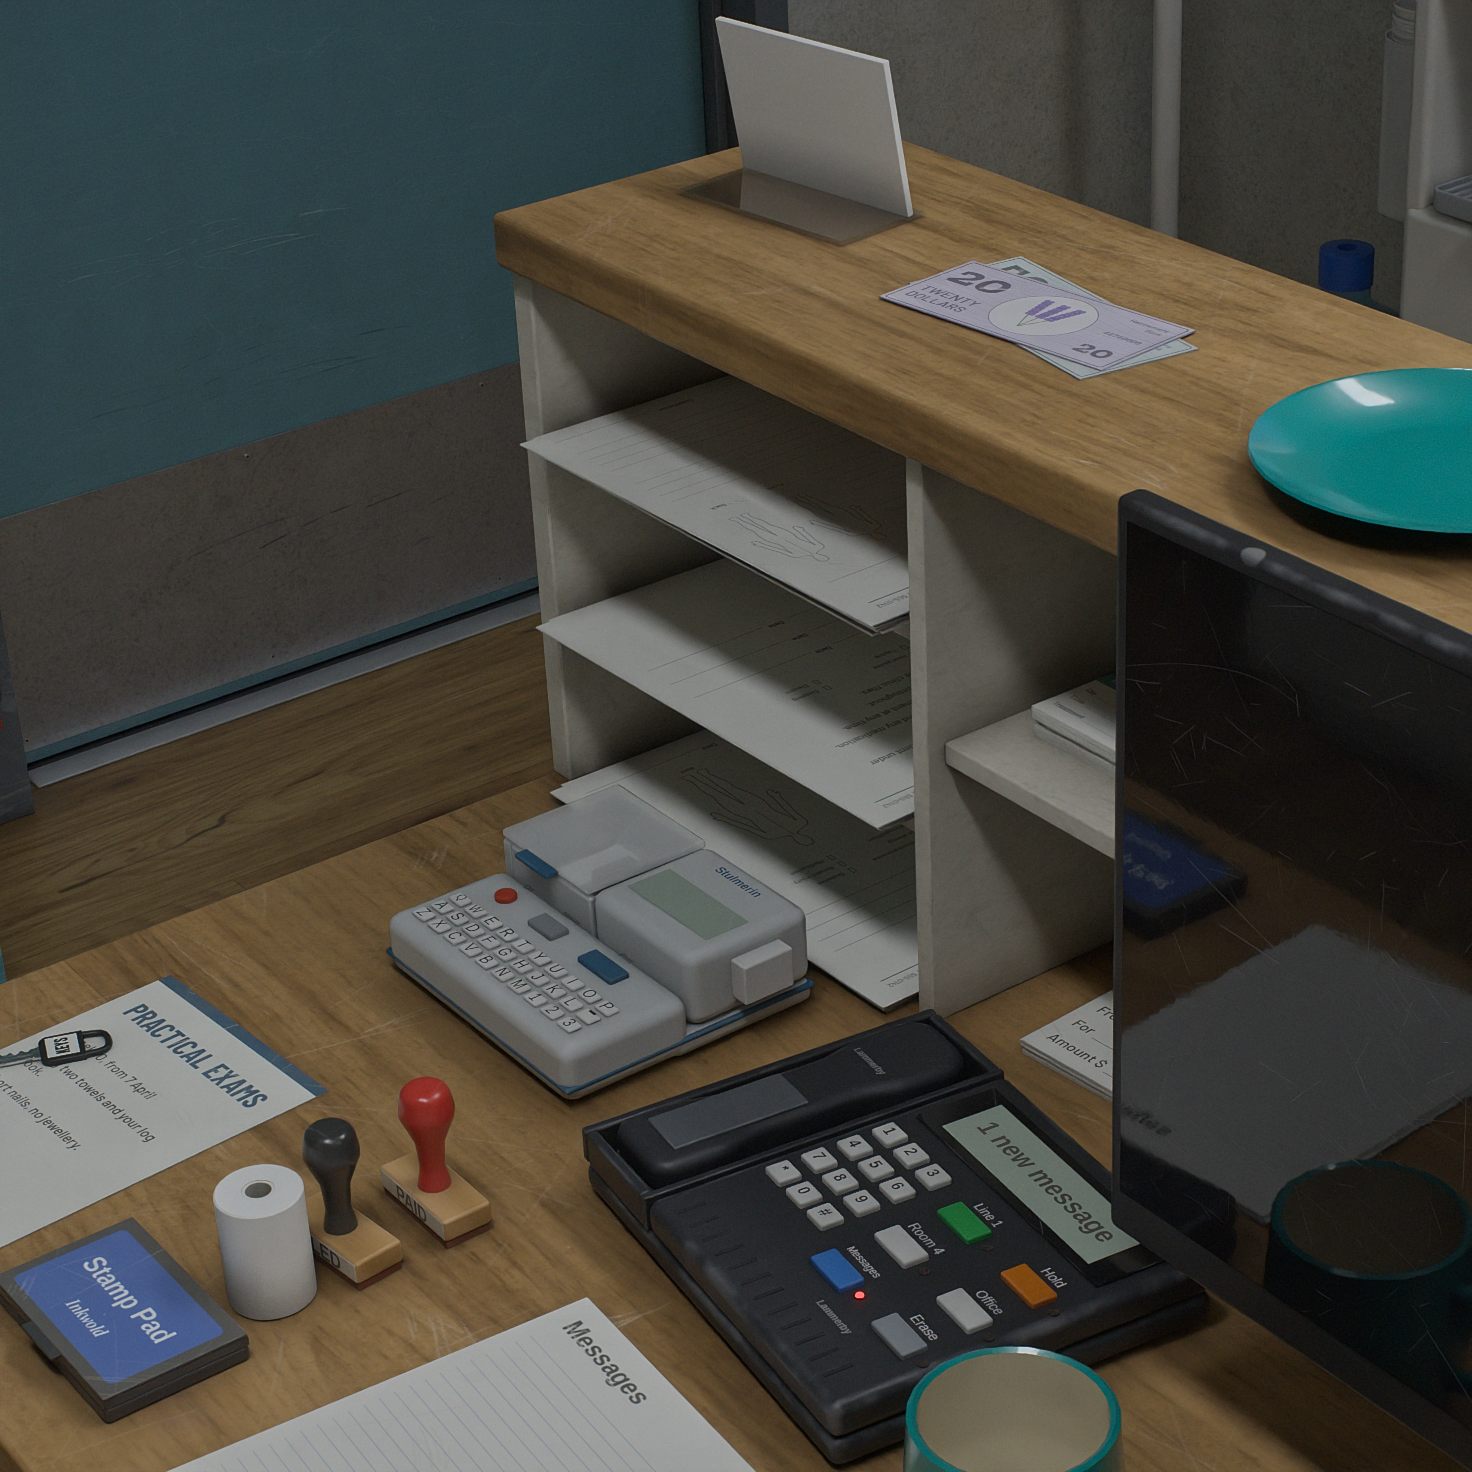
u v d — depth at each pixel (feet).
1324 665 3.638
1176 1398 4.513
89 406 11.065
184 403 11.281
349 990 5.540
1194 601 3.788
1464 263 10.376
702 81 12.102
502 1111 5.202
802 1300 4.554
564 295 5.531
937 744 5.131
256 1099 5.260
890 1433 4.416
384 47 11.244
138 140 10.815
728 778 6.085
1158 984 4.084
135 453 11.237
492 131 11.631
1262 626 3.703
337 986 5.553
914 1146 4.847
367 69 11.236
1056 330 5.017
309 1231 4.770
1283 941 3.853
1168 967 4.056
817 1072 5.011
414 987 5.539
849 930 5.592
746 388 5.916
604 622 5.912
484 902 5.545
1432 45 10.225
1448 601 4.146
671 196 5.676
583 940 5.422
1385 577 4.215
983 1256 4.622
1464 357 4.858
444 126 11.504
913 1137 4.884
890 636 5.808
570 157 11.872
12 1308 4.777
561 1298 4.773
